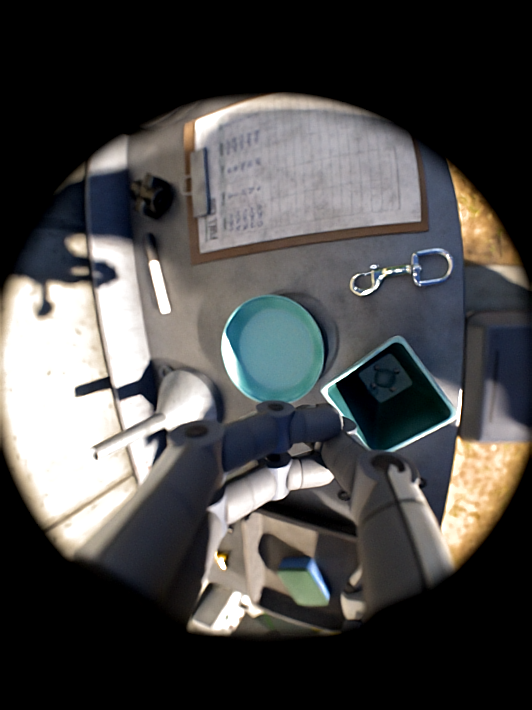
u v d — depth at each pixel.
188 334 0.398
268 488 0.091
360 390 0.288
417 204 0.229
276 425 0.089
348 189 0.253
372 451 0.085
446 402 0.188
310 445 0.113
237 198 0.308
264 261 0.318
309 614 0.415
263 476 0.092
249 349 0.350
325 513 0.366
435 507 0.293
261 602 0.446
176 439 0.070
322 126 0.244
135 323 0.418
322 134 0.247
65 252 0.333
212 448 0.069
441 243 0.232
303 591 0.379
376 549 0.051
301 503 0.380
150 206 0.336
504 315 0.669
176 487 0.052
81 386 0.365
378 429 0.262
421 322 0.258
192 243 0.353
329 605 0.406
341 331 0.297
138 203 0.337
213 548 0.066
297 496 0.380
